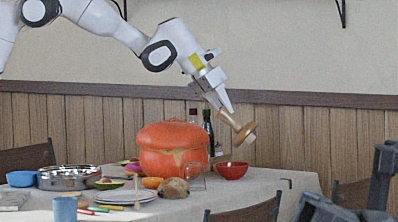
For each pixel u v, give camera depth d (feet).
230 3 14.270
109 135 15.740
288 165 13.989
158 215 11.392
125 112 15.524
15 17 11.894
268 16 13.944
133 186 12.991
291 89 13.848
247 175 13.506
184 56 11.915
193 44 11.941
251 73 14.184
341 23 13.333
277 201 11.035
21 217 11.414
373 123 13.213
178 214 11.623
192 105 14.807
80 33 15.877
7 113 16.939
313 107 13.685
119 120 15.600
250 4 14.088
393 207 13.164
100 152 15.877
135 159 14.102
